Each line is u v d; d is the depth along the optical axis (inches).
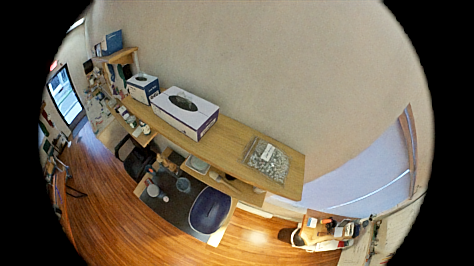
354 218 38.25
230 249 44.87
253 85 11.95
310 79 8.84
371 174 14.23
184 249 38.42
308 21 5.03
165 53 12.18
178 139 12.47
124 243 23.19
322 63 7.19
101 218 23.52
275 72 9.95
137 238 30.96
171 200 29.09
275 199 43.51
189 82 14.84
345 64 5.93
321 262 34.75
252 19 6.78
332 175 20.86
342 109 8.92
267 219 61.16
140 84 11.48
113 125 39.61
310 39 6.20
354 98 7.36
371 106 6.40
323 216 40.07
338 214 39.44
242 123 16.54
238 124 16.19
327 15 3.64
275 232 55.67
